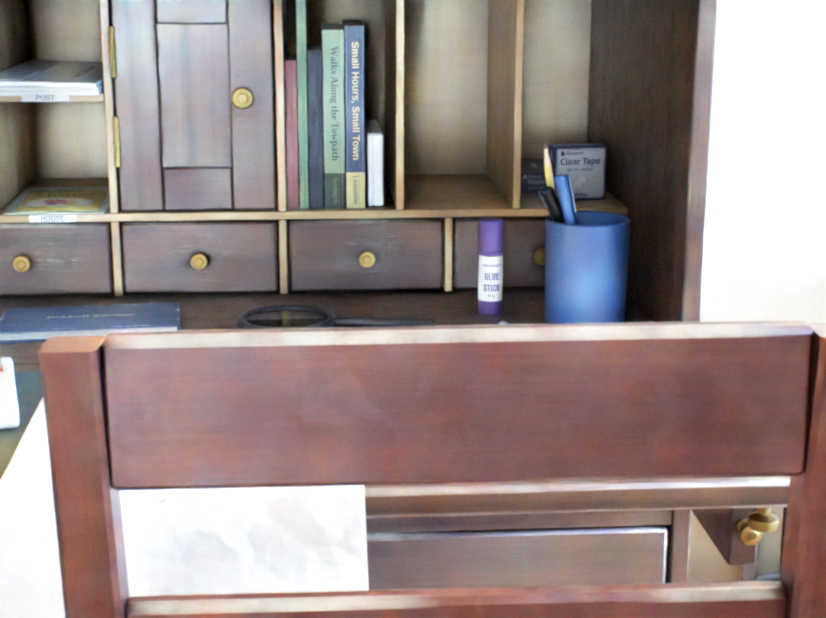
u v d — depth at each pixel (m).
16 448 1.031
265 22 1.413
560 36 1.665
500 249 1.386
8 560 0.933
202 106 1.435
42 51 1.628
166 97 1.430
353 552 0.947
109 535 0.736
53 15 1.619
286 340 0.713
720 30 1.721
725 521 1.059
